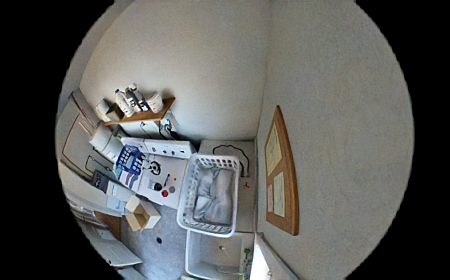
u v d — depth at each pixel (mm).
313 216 120
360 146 62
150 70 534
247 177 950
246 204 806
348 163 78
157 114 634
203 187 844
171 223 1312
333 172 104
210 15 303
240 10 281
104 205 718
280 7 162
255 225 621
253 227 662
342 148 92
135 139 1065
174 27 330
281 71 312
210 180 898
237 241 828
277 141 352
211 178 891
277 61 337
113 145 1131
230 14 302
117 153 1224
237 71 578
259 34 384
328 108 120
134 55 401
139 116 656
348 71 64
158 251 877
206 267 534
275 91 409
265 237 361
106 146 974
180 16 280
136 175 951
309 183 161
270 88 491
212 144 1182
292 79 238
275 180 340
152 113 650
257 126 975
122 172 963
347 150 82
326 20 53
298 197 191
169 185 893
